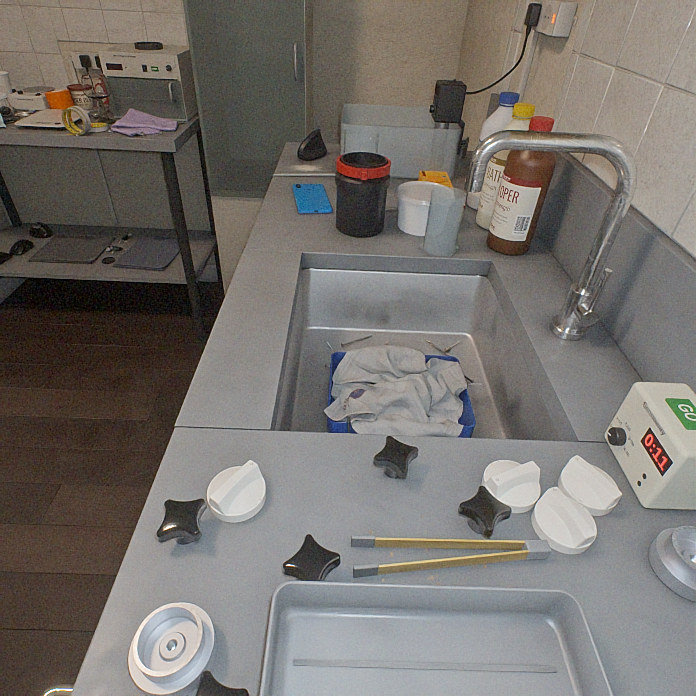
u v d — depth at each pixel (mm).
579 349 683
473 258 892
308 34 1623
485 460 518
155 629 358
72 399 1788
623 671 364
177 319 2217
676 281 576
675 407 463
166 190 2202
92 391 1825
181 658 344
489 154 548
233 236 1951
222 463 501
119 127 1607
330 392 778
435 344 969
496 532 451
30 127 1568
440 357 865
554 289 814
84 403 1774
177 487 475
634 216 669
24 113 1683
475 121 1584
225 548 428
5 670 1103
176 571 410
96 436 1654
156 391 1840
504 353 801
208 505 461
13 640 1152
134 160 2117
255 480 467
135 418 1727
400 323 985
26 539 1352
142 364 1960
